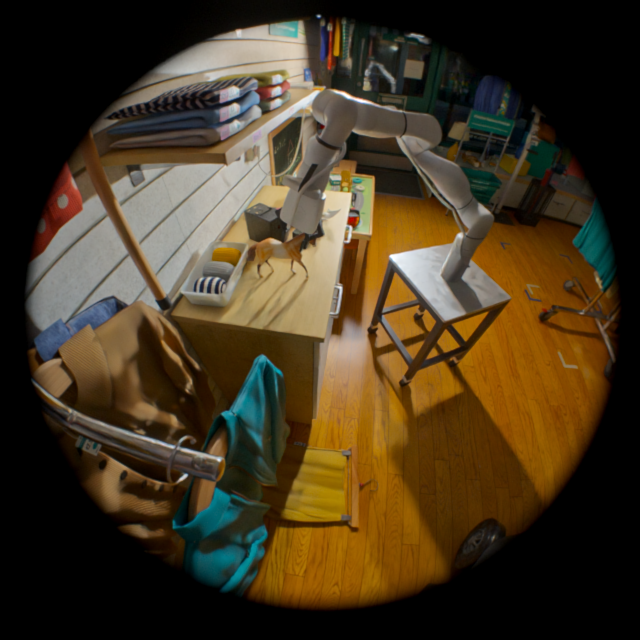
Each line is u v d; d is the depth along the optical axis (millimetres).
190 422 651
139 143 401
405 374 1350
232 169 937
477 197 2571
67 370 299
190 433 651
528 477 1103
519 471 1126
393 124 560
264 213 861
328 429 1263
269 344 756
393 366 1507
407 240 2373
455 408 1348
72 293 410
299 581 851
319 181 576
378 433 1257
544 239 2573
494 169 2729
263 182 1275
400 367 1505
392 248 2279
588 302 1728
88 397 335
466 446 1217
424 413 1329
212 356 876
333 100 458
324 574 873
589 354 1591
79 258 414
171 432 557
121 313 394
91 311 395
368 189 1918
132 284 560
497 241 2460
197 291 703
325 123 497
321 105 477
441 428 1277
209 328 742
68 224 376
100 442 242
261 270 841
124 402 406
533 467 1133
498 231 2594
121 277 524
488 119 2198
